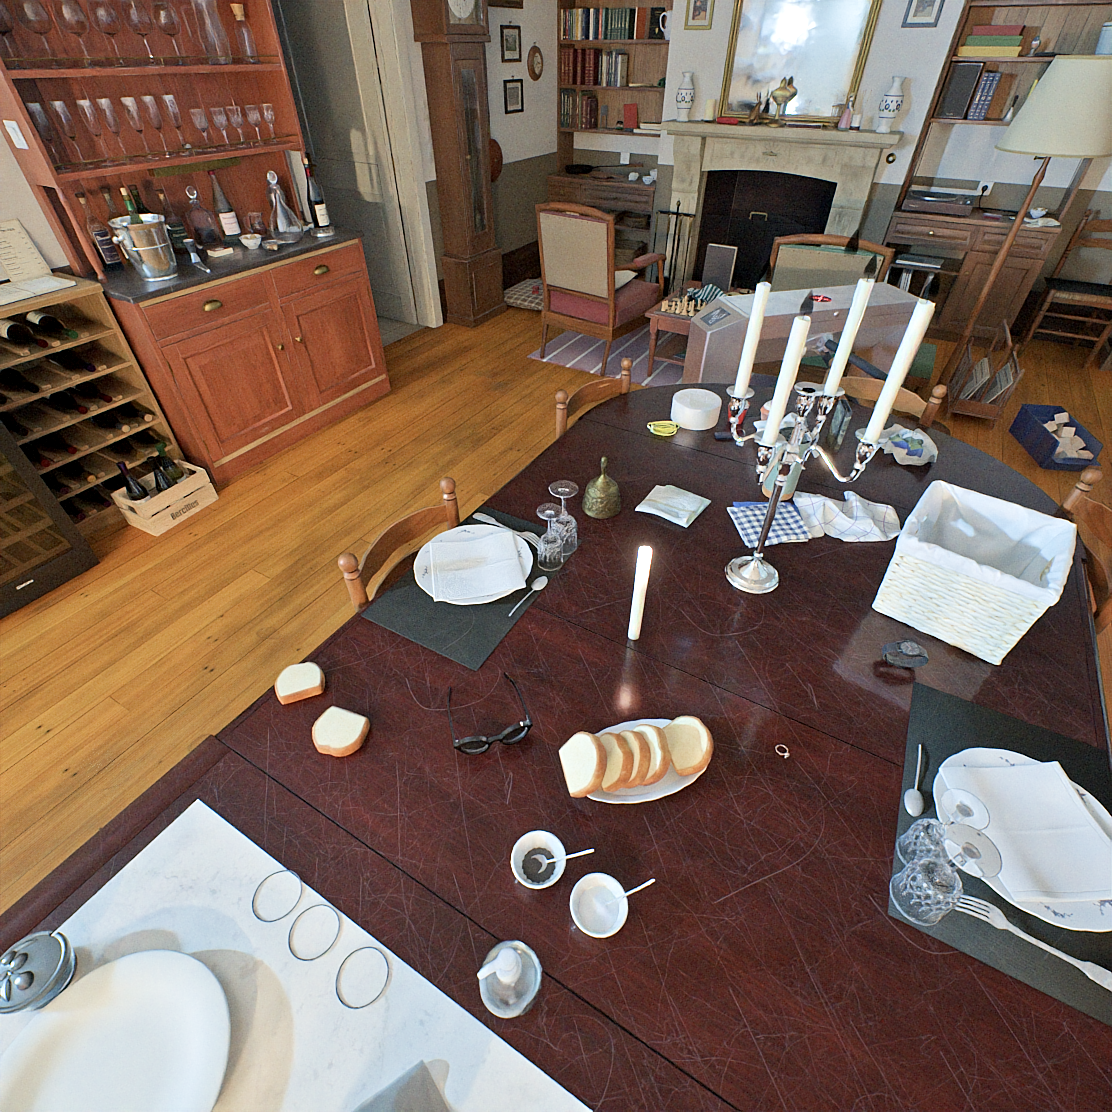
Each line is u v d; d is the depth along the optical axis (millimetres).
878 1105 661
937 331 4350
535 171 4973
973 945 777
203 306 2551
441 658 1141
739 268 4650
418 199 3964
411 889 829
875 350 2657
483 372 3928
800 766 972
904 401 1933
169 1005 716
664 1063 688
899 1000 734
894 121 3779
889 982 748
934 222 3969
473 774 960
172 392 2579
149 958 743
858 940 783
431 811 914
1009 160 3928
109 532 2634
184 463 2757
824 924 797
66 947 735
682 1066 686
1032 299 4268
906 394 1919
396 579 1321
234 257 2708
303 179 3218
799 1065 687
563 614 1230
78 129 2331
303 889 827
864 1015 722
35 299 2167
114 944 776
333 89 3774
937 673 1116
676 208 4645
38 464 2397
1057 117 2281
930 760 978
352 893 825
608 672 1117
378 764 973
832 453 1718
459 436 3285
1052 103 2284
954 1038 706
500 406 3559
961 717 1040
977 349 4240
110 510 2651
